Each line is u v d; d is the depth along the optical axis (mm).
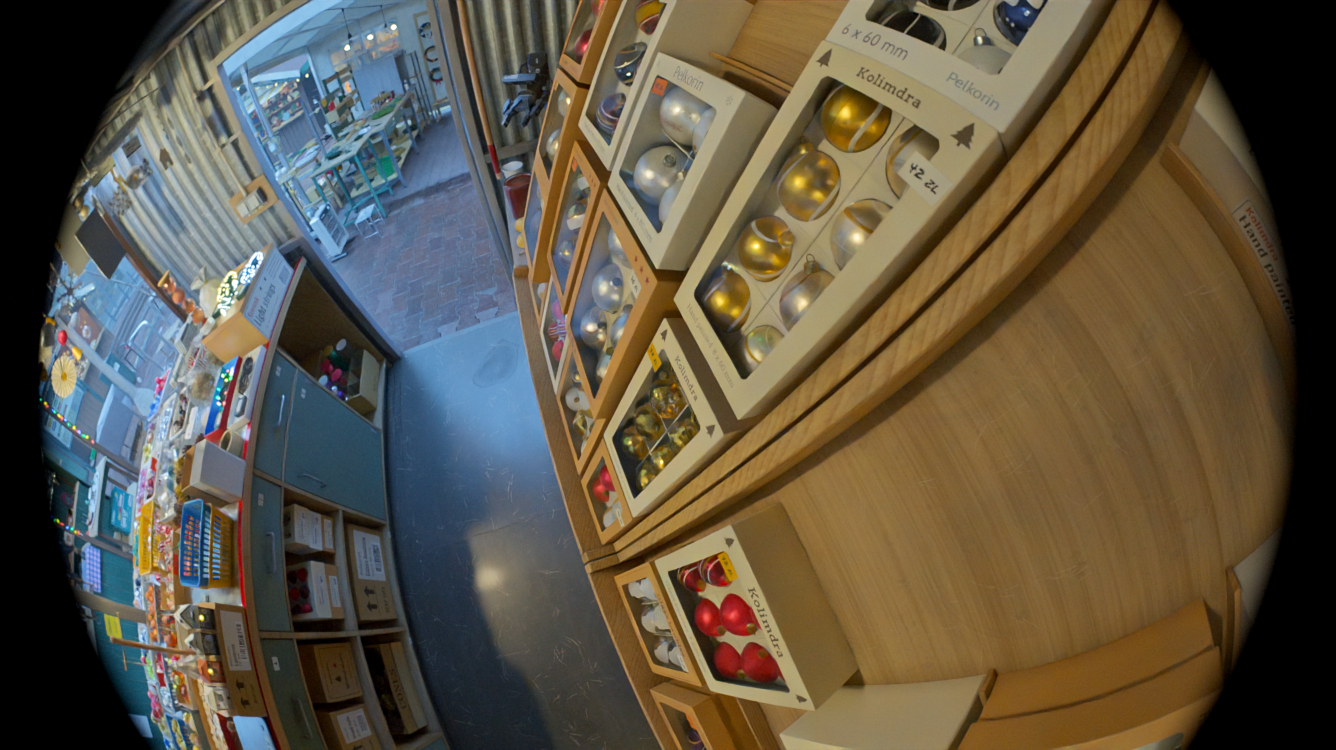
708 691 441
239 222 726
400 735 807
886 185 188
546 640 1243
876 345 200
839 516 298
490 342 1961
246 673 276
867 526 272
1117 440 102
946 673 190
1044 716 76
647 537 518
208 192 513
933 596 214
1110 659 64
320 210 2016
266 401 752
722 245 319
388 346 1749
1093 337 114
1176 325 60
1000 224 124
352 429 1279
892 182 176
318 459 980
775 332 289
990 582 173
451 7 636
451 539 1413
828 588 309
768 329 293
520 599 1320
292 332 1250
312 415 1007
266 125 1171
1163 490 67
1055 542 134
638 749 1022
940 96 117
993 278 132
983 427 186
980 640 171
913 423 234
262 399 715
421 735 831
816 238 244
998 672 149
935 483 219
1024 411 160
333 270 1226
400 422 1674
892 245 168
